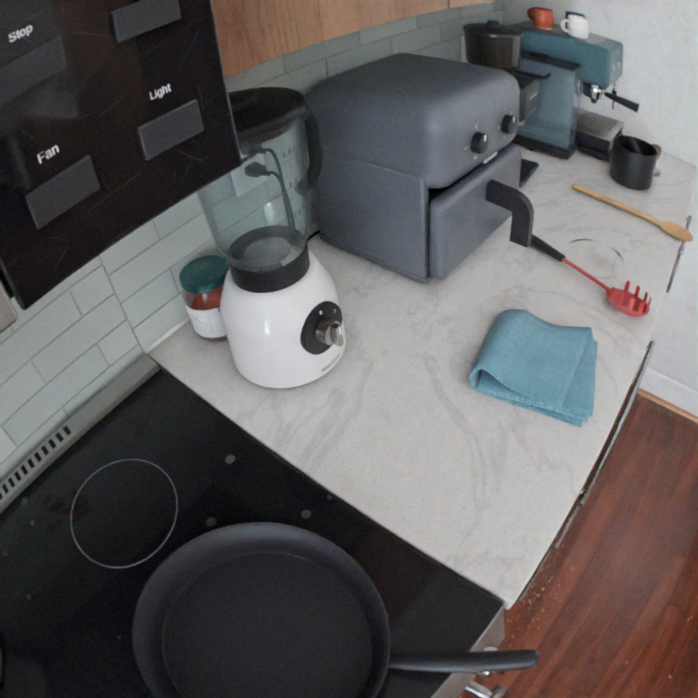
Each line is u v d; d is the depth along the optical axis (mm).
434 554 524
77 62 191
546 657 1123
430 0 481
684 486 1422
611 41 1016
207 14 236
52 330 633
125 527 565
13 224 203
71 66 190
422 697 403
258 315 629
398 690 412
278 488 597
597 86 1061
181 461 633
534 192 1036
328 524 558
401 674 426
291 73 789
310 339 652
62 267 237
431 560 531
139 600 452
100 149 227
